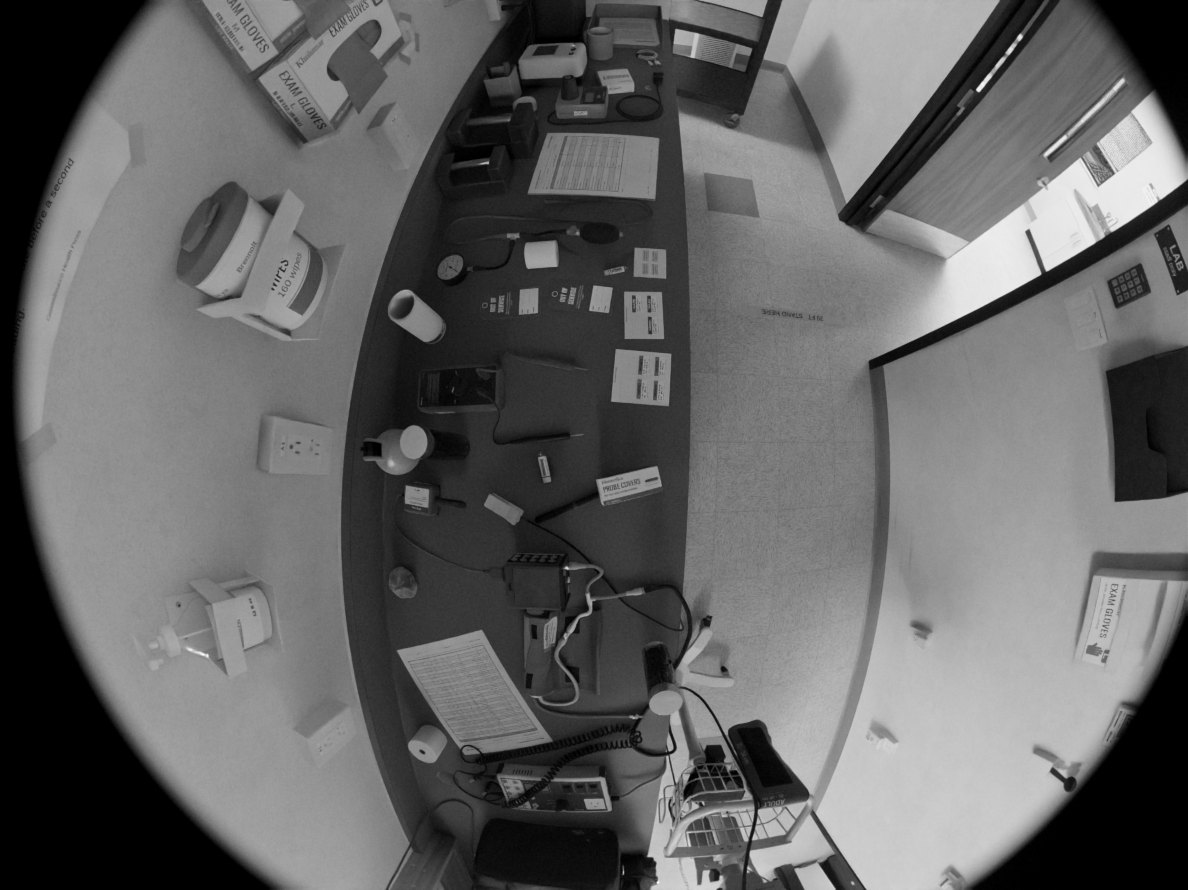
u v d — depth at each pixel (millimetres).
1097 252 306
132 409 107
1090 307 359
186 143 110
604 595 514
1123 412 246
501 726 444
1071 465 431
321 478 401
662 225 661
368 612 436
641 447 568
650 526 540
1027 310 619
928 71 760
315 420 395
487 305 617
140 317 112
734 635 1275
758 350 1556
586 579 520
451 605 500
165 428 148
